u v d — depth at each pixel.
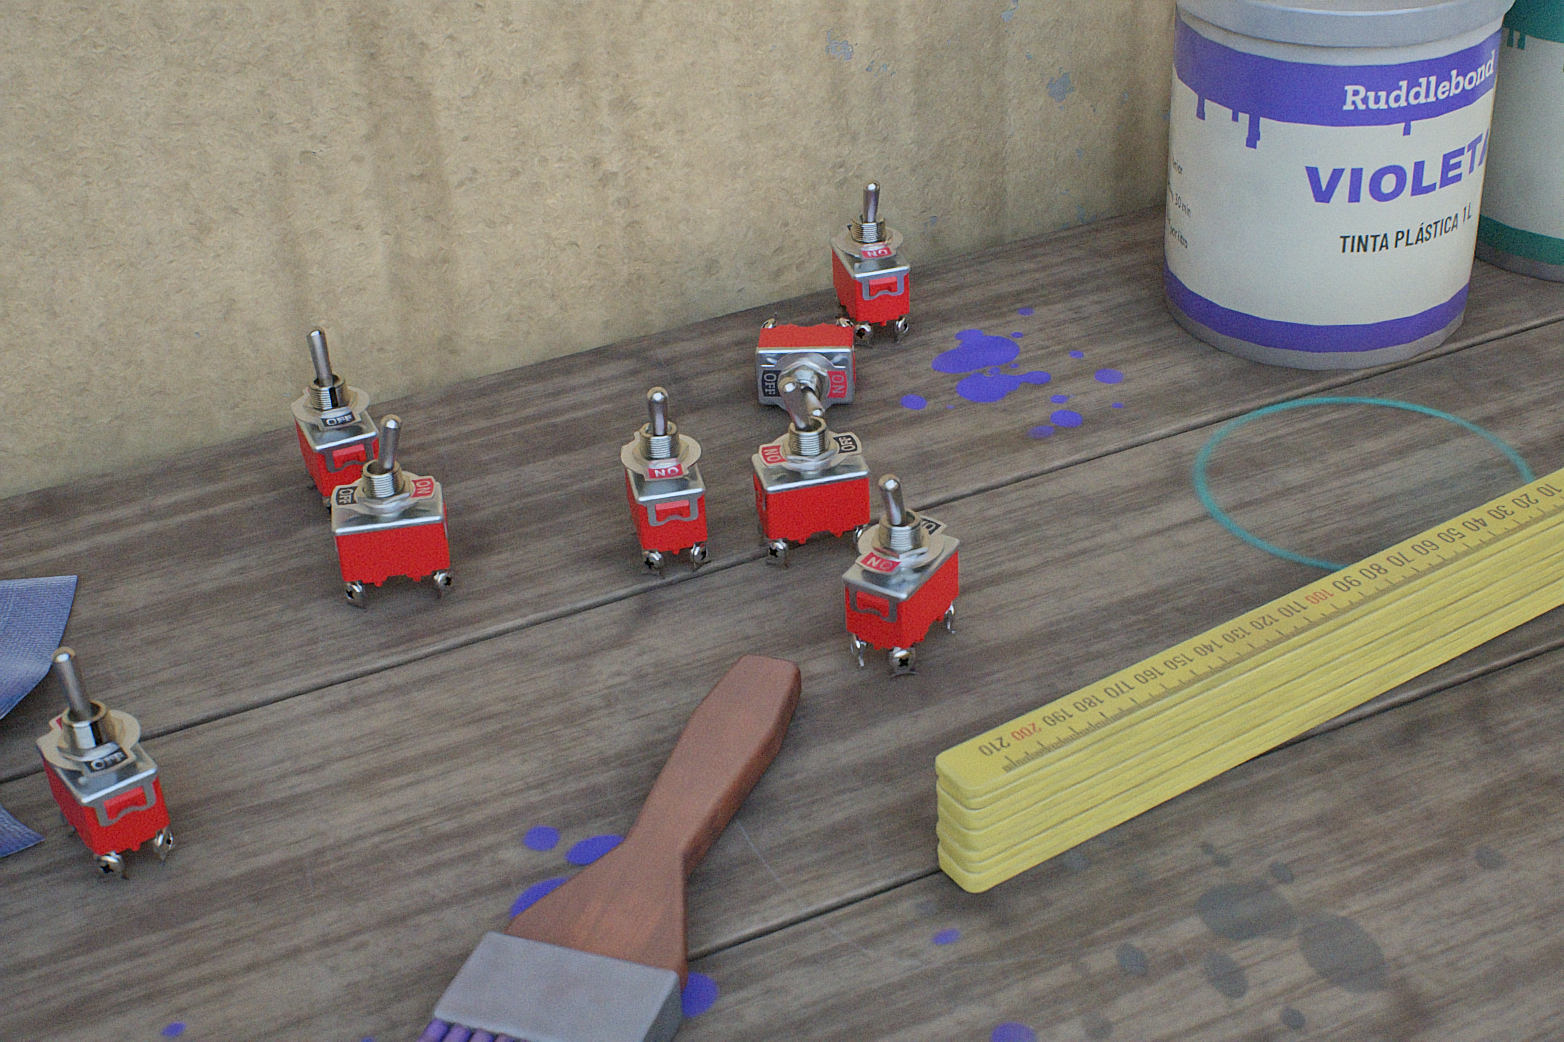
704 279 0.837
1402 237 0.743
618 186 0.802
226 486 0.734
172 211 0.734
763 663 0.618
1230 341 0.778
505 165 0.779
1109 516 0.698
